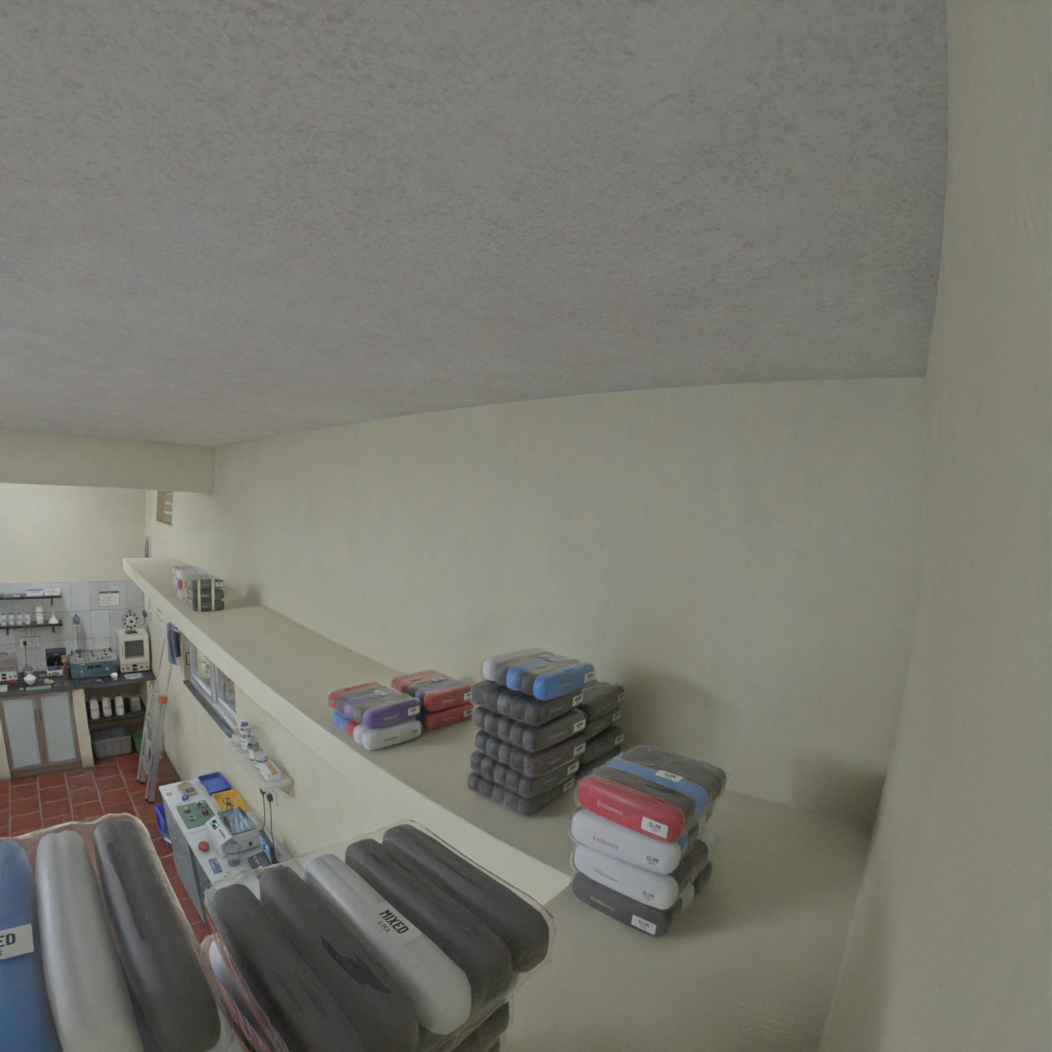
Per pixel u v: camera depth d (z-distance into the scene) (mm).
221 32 206
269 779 2161
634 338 791
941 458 513
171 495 4083
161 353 892
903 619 779
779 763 904
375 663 1709
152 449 2654
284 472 2249
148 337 785
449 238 499
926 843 248
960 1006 98
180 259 504
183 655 3542
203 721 3233
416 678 1325
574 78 265
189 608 2130
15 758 3147
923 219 344
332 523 1943
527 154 352
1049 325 124
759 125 285
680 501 1069
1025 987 68
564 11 211
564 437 1261
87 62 199
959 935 128
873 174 307
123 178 331
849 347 693
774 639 931
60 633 3941
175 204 388
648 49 234
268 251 510
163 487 2726
